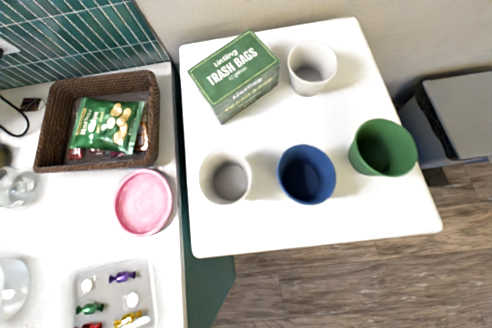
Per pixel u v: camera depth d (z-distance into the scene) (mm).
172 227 601
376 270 1216
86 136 677
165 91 744
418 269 1197
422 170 1304
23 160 720
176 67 821
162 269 570
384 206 453
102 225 624
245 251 459
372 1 649
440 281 1170
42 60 721
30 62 725
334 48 586
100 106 701
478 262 1177
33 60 716
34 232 639
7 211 669
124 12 595
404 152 427
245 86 475
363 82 546
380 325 1139
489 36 855
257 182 497
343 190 471
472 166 1329
